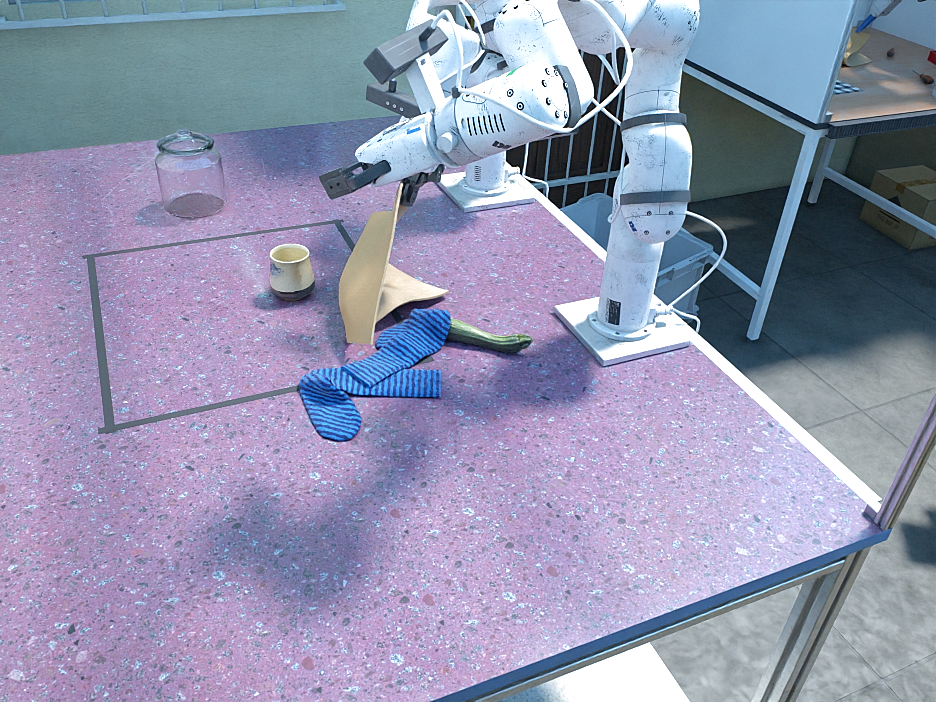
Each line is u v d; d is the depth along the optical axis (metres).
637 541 1.120
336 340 1.468
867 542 1.156
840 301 3.454
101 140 2.833
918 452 1.075
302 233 1.788
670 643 2.053
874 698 1.957
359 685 0.926
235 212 1.852
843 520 1.171
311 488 1.170
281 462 1.209
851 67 3.177
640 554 1.101
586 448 1.268
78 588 1.012
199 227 1.786
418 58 0.874
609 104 3.751
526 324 1.541
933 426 1.046
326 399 1.317
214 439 1.242
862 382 2.993
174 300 1.547
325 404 1.310
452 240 1.796
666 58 1.199
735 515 1.168
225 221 1.815
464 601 1.026
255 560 1.061
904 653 2.064
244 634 0.972
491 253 1.757
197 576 1.036
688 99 3.812
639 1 1.000
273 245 1.738
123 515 1.111
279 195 1.935
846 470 1.261
